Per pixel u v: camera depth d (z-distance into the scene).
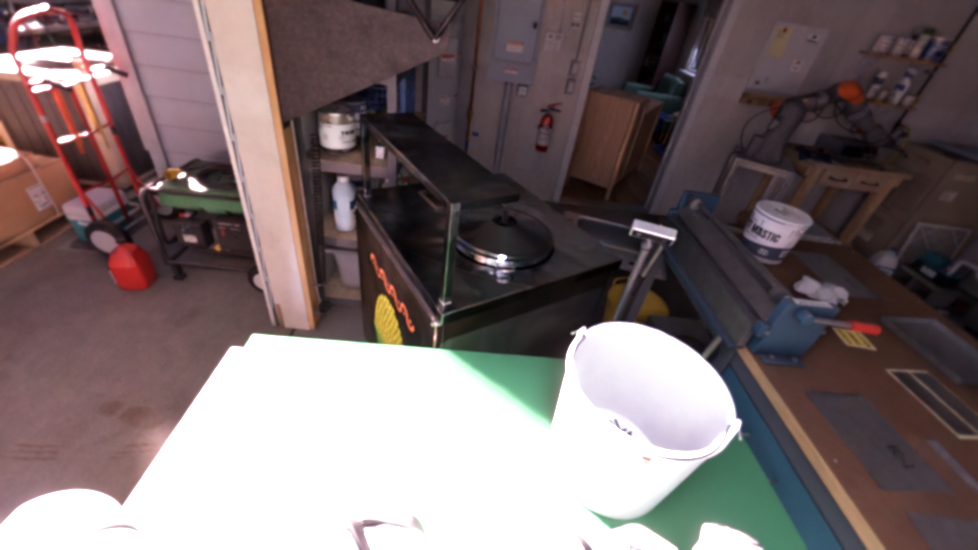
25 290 2.145
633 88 6.767
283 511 0.745
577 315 1.525
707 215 1.480
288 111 1.524
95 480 1.452
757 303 1.145
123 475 1.478
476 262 1.321
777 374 1.077
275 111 1.515
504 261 1.287
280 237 1.836
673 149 3.592
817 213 3.863
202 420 0.867
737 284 1.229
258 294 2.347
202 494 0.751
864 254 3.668
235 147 1.596
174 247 2.604
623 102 3.631
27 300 2.091
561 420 0.814
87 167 2.854
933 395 1.083
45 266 2.312
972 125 3.418
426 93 2.570
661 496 0.752
